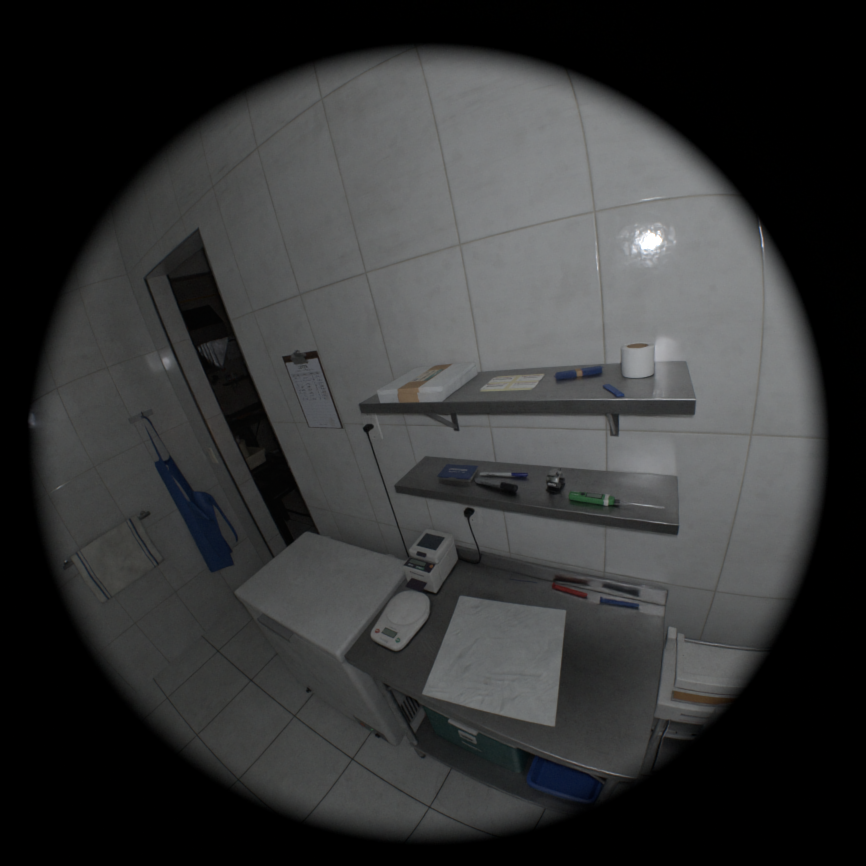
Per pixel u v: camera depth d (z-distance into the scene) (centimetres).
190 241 146.0
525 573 124.4
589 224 69.5
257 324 142.6
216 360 425.9
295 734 164.8
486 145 71.6
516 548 124.7
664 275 66.6
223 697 190.1
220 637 235.6
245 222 119.5
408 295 100.3
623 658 88.8
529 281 81.7
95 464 184.0
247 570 272.5
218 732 168.5
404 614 116.7
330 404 140.8
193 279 413.6
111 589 183.7
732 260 58.5
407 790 133.1
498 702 86.8
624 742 69.6
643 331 73.8
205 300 429.7
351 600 134.6
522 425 100.7
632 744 68.6
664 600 98.8
